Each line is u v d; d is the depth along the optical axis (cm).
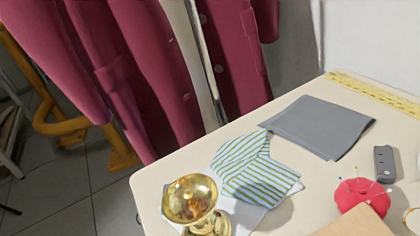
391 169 37.5
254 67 67.3
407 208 34.0
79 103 58.6
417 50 50.4
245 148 49.3
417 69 52.1
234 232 37.8
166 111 67.9
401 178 37.5
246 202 41.1
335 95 55.8
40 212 163.5
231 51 67.0
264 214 38.8
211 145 53.7
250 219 38.7
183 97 65.6
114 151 187.5
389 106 49.2
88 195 164.4
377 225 30.9
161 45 57.6
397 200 35.2
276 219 37.8
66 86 56.0
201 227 35.7
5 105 332.6
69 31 52.5
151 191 48.2
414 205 34.1
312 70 81.2
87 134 222.1
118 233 136.5
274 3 68.0
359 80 57.1
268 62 101.7
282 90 101.8
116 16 54.4
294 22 78.6
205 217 31.0
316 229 35.2
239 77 71.2
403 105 47.7
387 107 49.1
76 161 195.9
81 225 147.0
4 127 224.2
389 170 37.4
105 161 186.8
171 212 34.2
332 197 38.2
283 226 36.8
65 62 52.8
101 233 139.3
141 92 66.1
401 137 43.0
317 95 57.4
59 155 208.3
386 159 39.0
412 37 50.2
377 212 31.7
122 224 140.3
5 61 322.2
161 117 70.2
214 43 67.4
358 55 63.6
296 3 74.3
